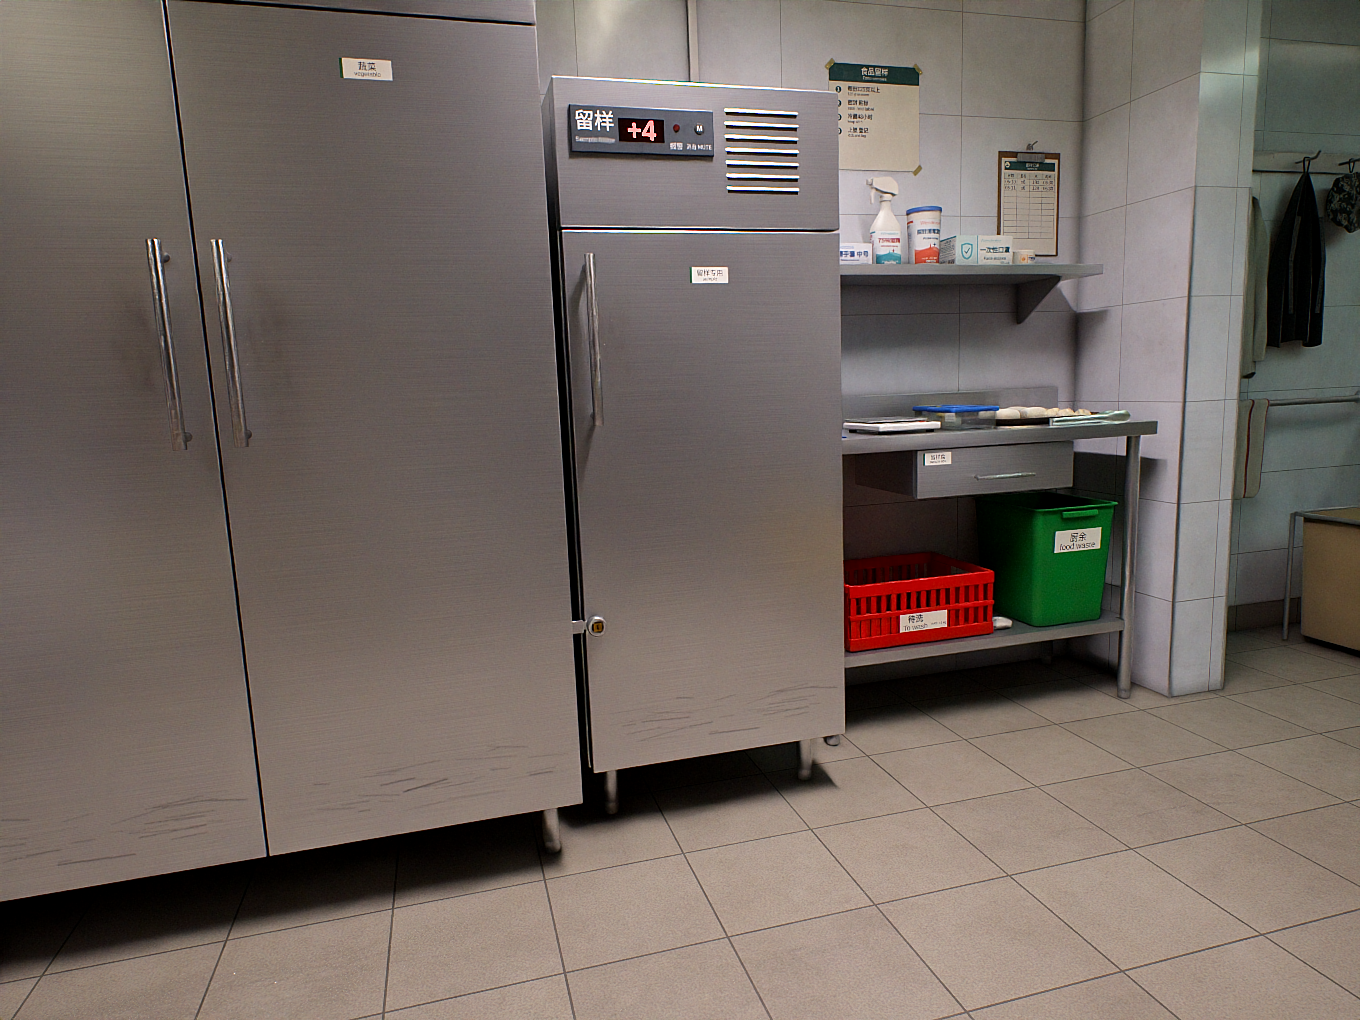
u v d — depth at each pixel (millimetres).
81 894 1793
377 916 1675
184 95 1409
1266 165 2987
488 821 2029
